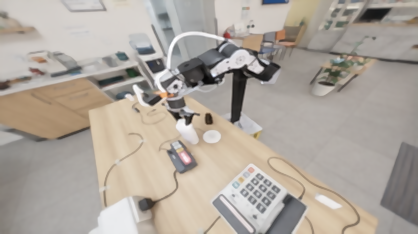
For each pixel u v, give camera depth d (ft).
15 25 3.544
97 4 4.336
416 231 2.693
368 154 4.099
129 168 1.681
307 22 13.172
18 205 3.509
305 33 13.868
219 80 2.804
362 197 3.211
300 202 1.118
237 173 1.550
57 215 3.276
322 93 6.610
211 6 6.785
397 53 9.417
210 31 8.009
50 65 4.160
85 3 4.177
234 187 1.291
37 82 3.837
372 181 3.482
